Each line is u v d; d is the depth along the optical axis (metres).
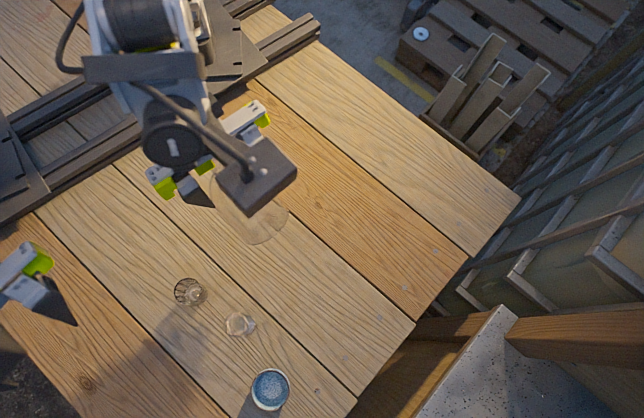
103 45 0.350
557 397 0.637
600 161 0.801
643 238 0.514
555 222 0.763
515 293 0.823
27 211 0.743
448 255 0.748
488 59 1.318
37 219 0.748
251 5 0.865
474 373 0.644
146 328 0.698
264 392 0.667
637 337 0.404
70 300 0.707
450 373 0.643
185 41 0.349
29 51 0.848
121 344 0.689
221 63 0.788
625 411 0.602
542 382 0.643
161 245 0.739
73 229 0.743
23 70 0.835
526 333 0.605
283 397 0.660
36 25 0.867
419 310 0.719
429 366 0.856
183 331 0.698
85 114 0.810
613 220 0.540
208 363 0.684
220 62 0.788
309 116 0.822
